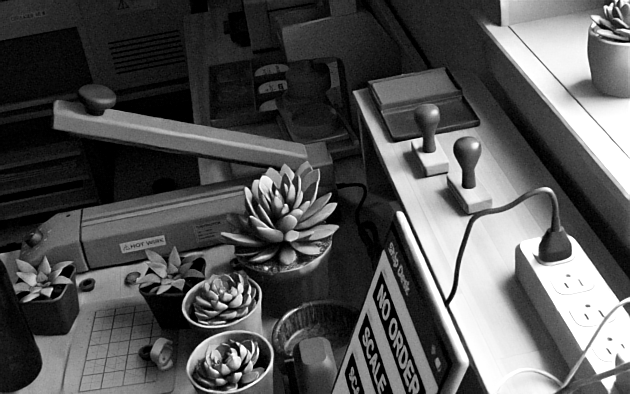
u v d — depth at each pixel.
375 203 1.267
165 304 1.065
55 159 2.404
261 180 1.065
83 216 1.232
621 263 0.926
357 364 0.733
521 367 0.755
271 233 0.996
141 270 1.208
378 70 1.442
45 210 2.379
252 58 1.800
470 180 0.948
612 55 0.917
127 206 1.238
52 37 2.123
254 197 1.072
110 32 2.140
